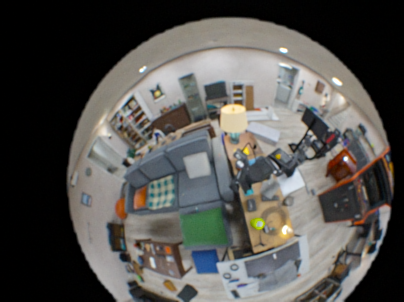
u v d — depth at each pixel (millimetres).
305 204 1368
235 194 1572
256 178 269
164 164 1118
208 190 1191
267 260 556
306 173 1599
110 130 972
